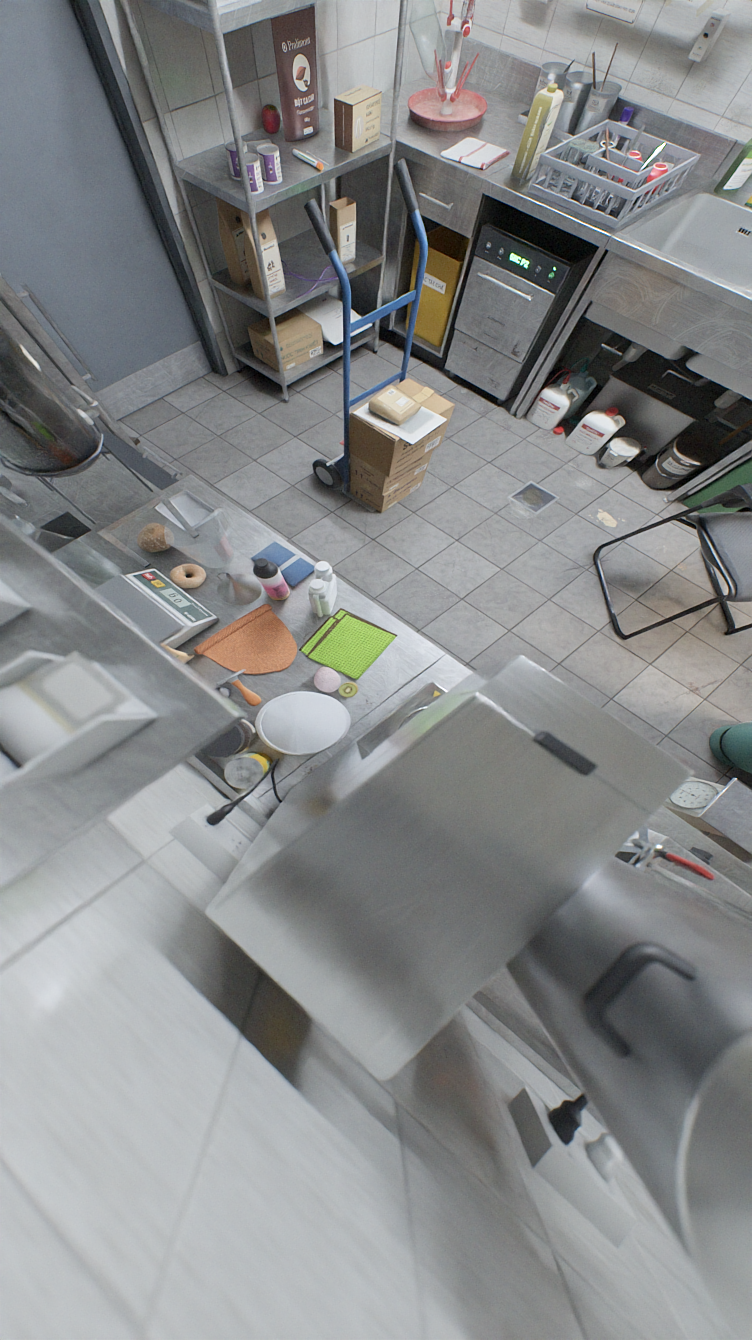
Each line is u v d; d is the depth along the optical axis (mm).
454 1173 363
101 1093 241
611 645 1843
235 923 313
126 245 1602
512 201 1462
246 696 857
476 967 306
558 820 338
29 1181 192
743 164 1360
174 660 345
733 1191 202
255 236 1463
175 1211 217
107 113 1300
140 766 310
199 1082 284
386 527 2017
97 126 1309
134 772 309
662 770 356
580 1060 295
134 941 349
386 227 1752
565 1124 468
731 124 1364
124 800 312
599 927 349
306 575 967
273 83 1434
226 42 1289
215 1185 239
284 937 311
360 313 2308
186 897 445
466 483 2100
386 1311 241
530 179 1461
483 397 2276
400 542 1991
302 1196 265
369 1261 258
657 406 1886
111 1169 215
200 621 886
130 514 800
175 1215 216
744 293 1293
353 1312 231
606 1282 371
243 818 739
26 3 1066
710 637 1860
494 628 1862
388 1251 271
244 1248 223
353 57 1511
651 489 2102
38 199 1359
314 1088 342
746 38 1228
